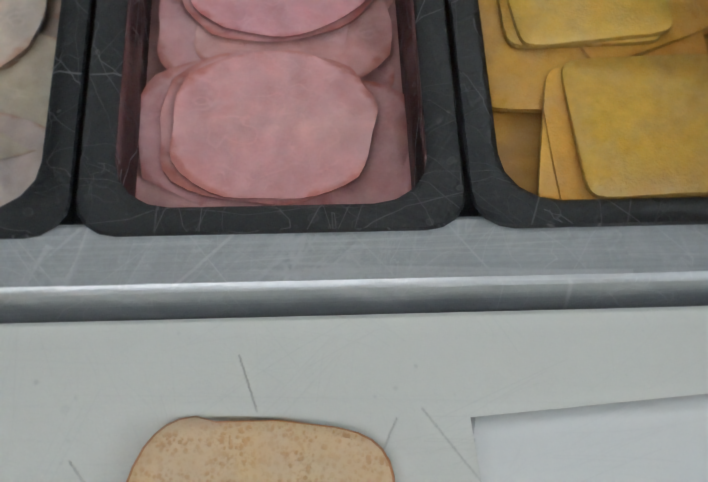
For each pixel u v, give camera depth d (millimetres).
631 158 547
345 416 456
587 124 557
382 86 572
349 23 594
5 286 465
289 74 566
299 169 537
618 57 580
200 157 539
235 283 470
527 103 571
